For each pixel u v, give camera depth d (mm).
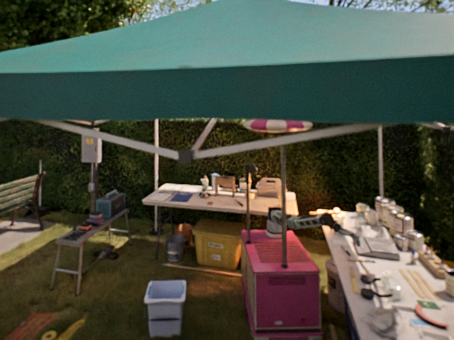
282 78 914
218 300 2795
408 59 826
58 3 5263
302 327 2191
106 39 1804
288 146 4172
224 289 2948
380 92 838
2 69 1273
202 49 1411
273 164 4217
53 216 4873
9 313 2577
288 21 1707
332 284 2677
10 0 5146
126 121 4803
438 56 808
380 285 1834
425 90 810
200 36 1722
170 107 1007
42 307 2670
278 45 1277
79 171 5033
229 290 2945
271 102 920
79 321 2527
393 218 2472
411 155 3778
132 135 4811
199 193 3765
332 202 4000
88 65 1227
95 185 4611
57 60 1399
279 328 2188
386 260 2128
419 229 3670
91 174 4631
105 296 2807
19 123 5415
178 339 2302
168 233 4250
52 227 4366
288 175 4088
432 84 807
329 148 4015
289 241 2678
